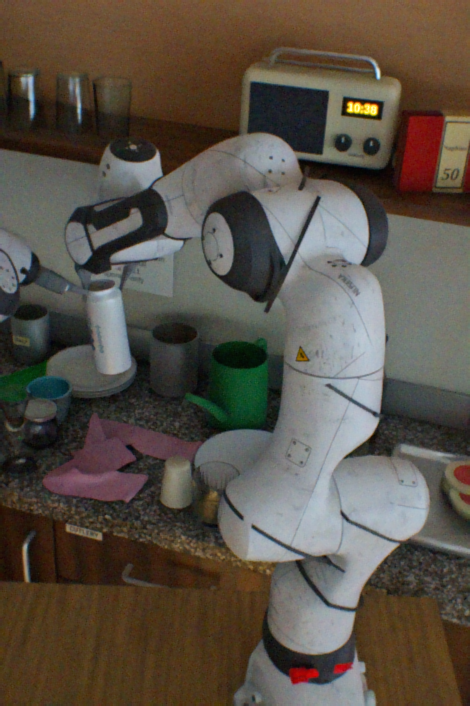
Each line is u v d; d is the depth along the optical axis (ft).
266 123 4.983
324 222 3.201
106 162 4.356
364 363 3.136
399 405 6.156
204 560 5.178
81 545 5.419
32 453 5.596
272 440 3.383
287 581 3.658
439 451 5.755
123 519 5.130
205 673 4.163
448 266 5.604
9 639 4.261
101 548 5.380
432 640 4.416
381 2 5.074
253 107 4.955
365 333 3.102
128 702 4.002
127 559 5.361
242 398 5.759
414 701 4.101
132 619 4.413
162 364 6.094
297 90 4.855
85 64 5.769
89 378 6.246
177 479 5.150
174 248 4.425
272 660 3.796
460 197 4.835
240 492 3.355
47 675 4.099
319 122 4.915
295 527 3.312
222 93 5.599
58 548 5.491
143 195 3.764
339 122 4.897
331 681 3.727
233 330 6.291
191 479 5.231
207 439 5.834
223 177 3.421
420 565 4.958
